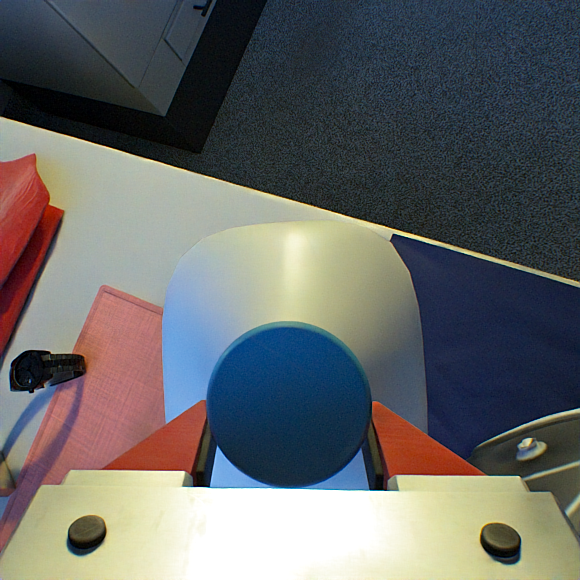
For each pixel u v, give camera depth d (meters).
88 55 1.320
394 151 1.479
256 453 0.133
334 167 1.536
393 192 1.456
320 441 0.131
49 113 2.004
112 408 0.575
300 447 0.132
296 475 0.132
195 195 0.596
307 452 0.132
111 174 0.648
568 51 1.357
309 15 1.675
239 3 1.636
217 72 1.657
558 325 0.436
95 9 1.215
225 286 0.176
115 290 0.606
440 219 1.394
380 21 1.578
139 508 0.098
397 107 1.503
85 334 0.608
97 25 1.234
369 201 1.476
